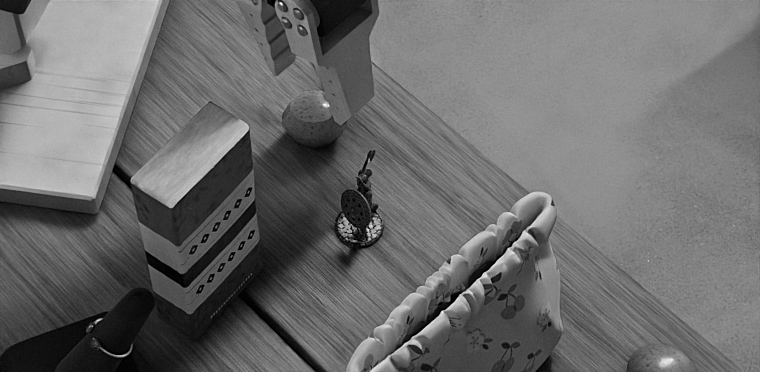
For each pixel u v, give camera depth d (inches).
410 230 30.12
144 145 31.38
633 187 74.90
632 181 75.11
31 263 29.66
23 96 31.37
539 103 78.05
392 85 32.31
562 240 29.97
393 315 24.28
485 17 81.55
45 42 32.24
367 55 28.65
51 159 30.41
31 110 31.16
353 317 28.94
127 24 32.54
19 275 29.50
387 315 28.96
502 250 25.76
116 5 32.87
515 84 78.80
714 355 28.43
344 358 28.41
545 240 25.57
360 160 31.14
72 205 30.14
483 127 77.13
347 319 28.91
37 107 31.20
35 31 32.43
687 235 73.23
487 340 25.56
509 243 26.00
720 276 71.83
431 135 31.52
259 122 31.73
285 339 28.92
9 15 29.73
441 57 79.90
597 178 75.23
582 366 28.30
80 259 29.71
